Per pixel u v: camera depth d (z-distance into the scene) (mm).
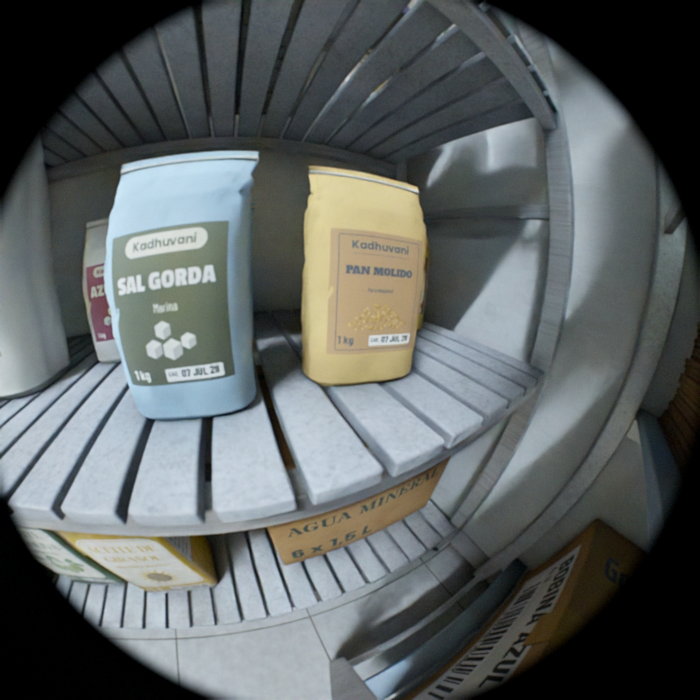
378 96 197
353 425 161
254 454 114
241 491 88
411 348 201
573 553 124
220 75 124
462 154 332
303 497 104
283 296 495
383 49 105
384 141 340
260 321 393
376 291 166
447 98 169
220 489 87
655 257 79
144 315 95
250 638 193
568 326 232
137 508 59
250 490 90
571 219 160
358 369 189
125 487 69
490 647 83
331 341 173
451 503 475
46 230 87
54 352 122
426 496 418
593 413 189
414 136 299
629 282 127
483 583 301
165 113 157
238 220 109
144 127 166
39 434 60
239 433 128
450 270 456
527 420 262
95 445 80
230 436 124
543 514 216
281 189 407
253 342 498
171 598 163
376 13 59
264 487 93
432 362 253
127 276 84
